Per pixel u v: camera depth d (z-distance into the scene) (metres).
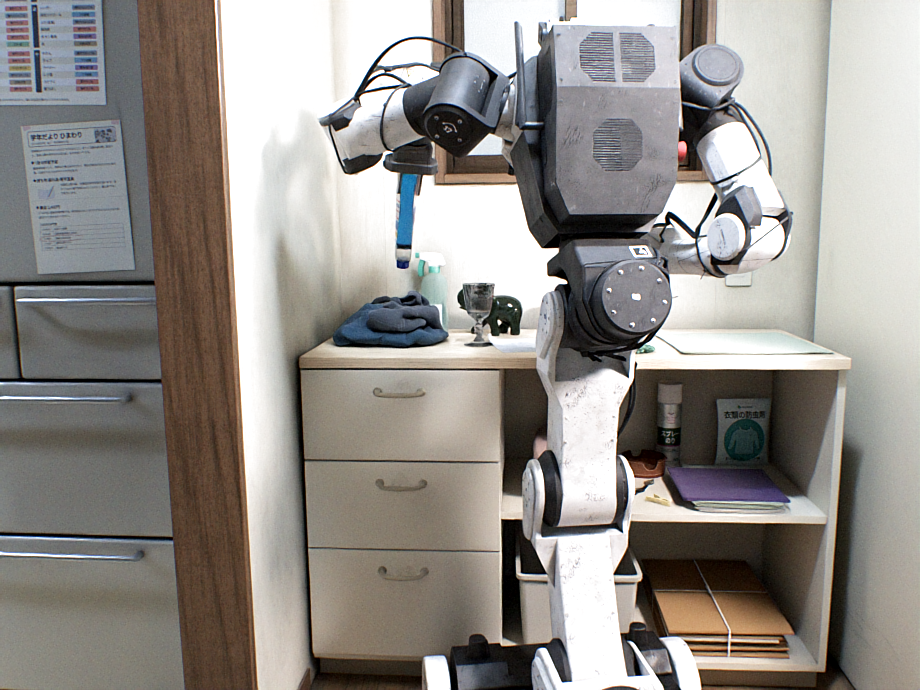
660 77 1.230
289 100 1.773
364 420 1.832
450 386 1.804
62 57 1.565
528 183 1.361
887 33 1.734
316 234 2.013
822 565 1.839
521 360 1.781
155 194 1.378
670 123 1.241
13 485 1.719
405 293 2.280
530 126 1.290
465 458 1.828
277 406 1.694
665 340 1.982
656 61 1.232
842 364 1.728
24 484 1.717
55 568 1.743
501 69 2.269
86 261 1.626
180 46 1.335
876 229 1.795
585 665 1.426
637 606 2.163
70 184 1.603
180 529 1.473
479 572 1.869
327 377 1.823
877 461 1.788
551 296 1.344
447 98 1.304
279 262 1.706
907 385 1.649
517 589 2.274
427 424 1.822
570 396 1.415
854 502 1.912
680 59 2.193
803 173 2.146
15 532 1.740
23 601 1.762
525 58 2.260
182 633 1.507
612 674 1.374
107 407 1.674
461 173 2.286
